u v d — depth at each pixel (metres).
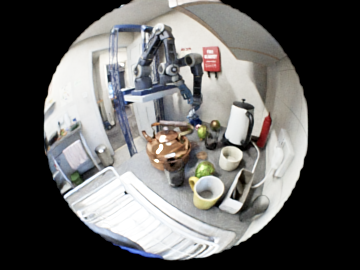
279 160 0.158
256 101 0.807
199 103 0.741
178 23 0.855
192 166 0.425
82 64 0.890
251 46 0.234
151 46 0.532
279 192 0.110
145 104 1.696
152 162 0.411
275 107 0.380
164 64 0.817
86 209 0.178
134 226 0.190
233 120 0.457
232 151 0.420
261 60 0.386
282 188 0.105
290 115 0.179
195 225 0.199
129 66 1.595
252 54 0.342
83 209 0.154
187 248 0.119
